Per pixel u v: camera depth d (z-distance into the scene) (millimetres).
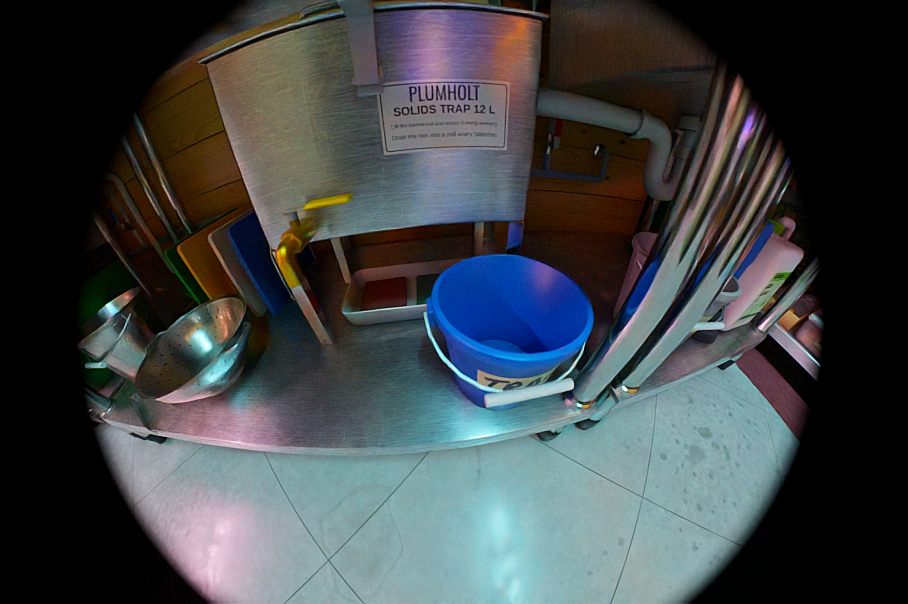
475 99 167
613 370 202
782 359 400
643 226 679
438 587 211
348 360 345
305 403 285
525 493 312
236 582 170
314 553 233
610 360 198
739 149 61
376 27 114
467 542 260
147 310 269
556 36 247
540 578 210
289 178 190
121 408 222
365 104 159
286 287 432
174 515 213
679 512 230
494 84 158
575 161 578
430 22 116
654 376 289
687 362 299
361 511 293
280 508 277
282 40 103
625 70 168
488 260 284
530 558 234
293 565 212
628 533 232
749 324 349
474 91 162
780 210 419
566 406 274
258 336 386
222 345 347
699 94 140
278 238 231
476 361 197
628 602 156
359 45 114
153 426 215
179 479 266
